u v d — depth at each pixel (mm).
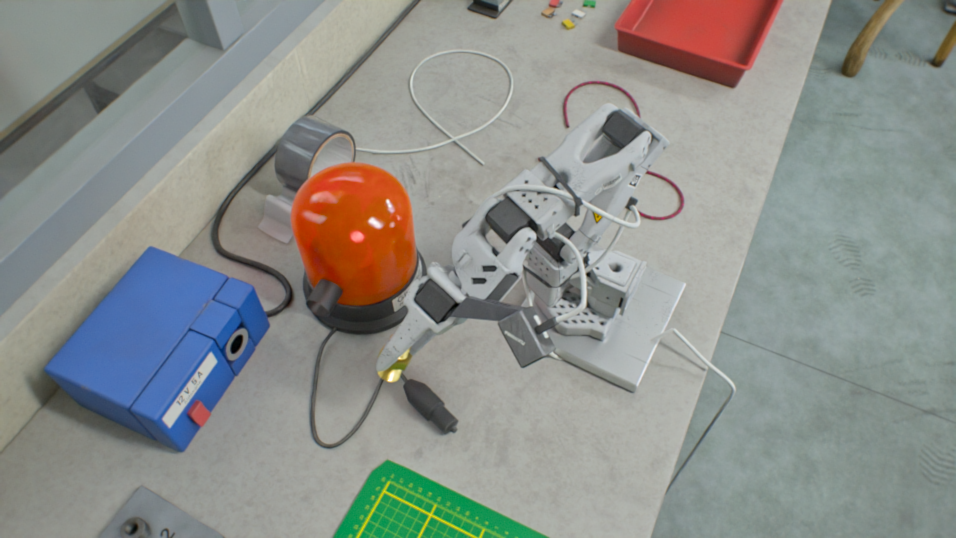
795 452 1687
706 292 805
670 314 769
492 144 941
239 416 718
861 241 2054
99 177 713
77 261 704
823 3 1125
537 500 669
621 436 706
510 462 690
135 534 628
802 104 2393
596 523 657
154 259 725
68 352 663
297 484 678
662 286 789
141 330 677
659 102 989
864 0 2739
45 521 657
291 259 832
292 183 837
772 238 2060
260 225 860
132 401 636
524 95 997
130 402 635
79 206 703
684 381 741
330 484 678
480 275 596
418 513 659
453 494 669
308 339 770
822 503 1617
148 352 663
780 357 1835
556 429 710
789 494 1629
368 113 975
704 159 925
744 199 886
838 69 2499
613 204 642
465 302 584
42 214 676
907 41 2593
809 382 1793
